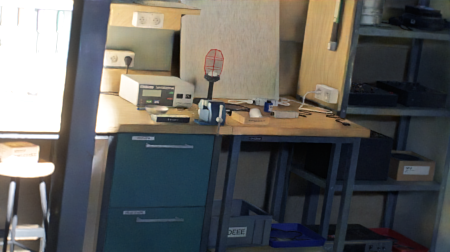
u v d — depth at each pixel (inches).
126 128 216.08
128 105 233.00
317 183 258.79
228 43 255.05
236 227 242.00
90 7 93.74
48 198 242.15
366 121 280.78
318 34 257.96
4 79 232.87
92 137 96.41
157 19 235.94
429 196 275.08
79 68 94.51
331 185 254.85
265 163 270.48
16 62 233.94
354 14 247.46
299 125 235.93
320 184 257.77
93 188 222.30
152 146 218.76
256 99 251.44
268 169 271.23
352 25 247.86
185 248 229.12
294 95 269.85
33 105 221.04
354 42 249.08
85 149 96.37
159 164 222.28
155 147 219.21
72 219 97.28
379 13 255.49
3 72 232.44
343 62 249.59
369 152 261.58
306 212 276.79
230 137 229.64
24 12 231.06
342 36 250.11
